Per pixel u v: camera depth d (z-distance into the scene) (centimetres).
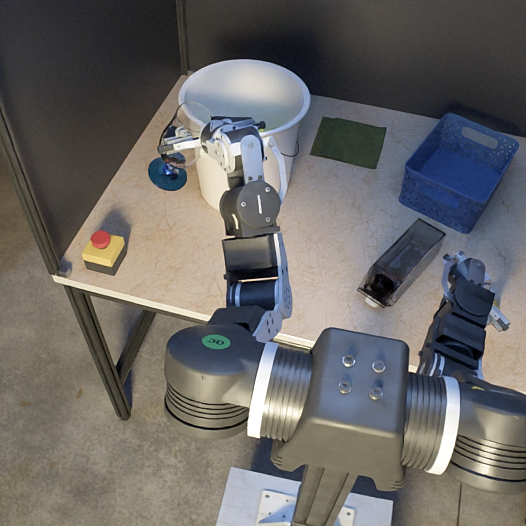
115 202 136.8
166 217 134.1
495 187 132.9
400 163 148.4
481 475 56.3
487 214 137.6
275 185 129.8
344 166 146.9
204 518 163.2
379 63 153.1
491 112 154.5
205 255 127.2
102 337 146.4
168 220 133.5
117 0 122.0
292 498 121.1
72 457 173.3
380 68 154.2
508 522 163.4
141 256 126.5
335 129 155.7
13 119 96.8
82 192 128.1
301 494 77.8
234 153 77.1
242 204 76.8
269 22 152.8
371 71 155.6
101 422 181.0
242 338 62.8
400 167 147.4
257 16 152.3
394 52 149.5
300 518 86.9
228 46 161.8
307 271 125.1
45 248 116.1
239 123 91.5
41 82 102.3
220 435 60.1
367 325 116.6
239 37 158.7
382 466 58.0
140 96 146.4
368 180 143.9
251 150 77.6
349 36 149.6
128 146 146.6
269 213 78.6
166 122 156.6
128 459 173.7
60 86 108.8
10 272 217.9
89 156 127.4
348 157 148.5
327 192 140.7
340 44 152.1
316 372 56.7
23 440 176.0
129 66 135.9
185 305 118.6
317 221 134.5
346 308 119.2
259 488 123.3
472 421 55.4
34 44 97.2
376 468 58.7
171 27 154.9
